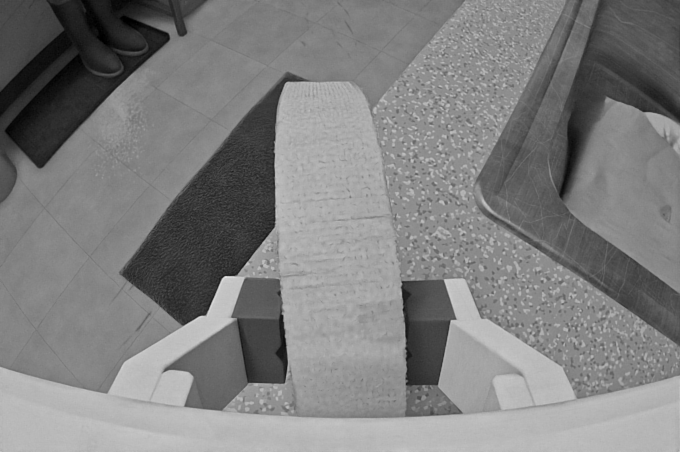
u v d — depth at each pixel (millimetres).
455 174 295
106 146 1424
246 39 1655
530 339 244
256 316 84
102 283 1198
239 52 1620
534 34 369
